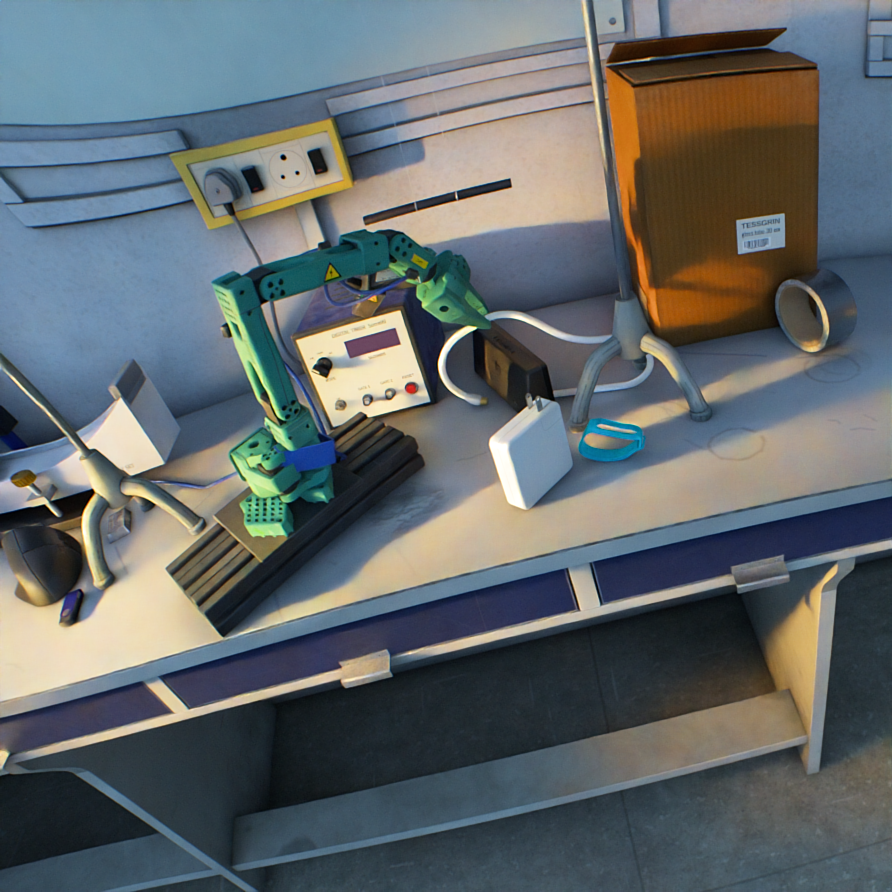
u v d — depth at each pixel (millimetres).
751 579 816
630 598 815
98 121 670
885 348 909
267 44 660
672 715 1450
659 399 854
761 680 1492
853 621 1574
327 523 728
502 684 1509
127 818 1314
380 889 1236
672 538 737
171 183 721
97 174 700
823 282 840
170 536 767
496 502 756
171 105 675
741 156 752
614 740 1282
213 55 655
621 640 1567
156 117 678
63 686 632
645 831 1304
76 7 616
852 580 1644
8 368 576
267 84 685
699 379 876
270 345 565
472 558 708
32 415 871
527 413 706
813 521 799
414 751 1416
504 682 1512
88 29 625
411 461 785
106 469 676
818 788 1343
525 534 724
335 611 681
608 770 1247
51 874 1113
